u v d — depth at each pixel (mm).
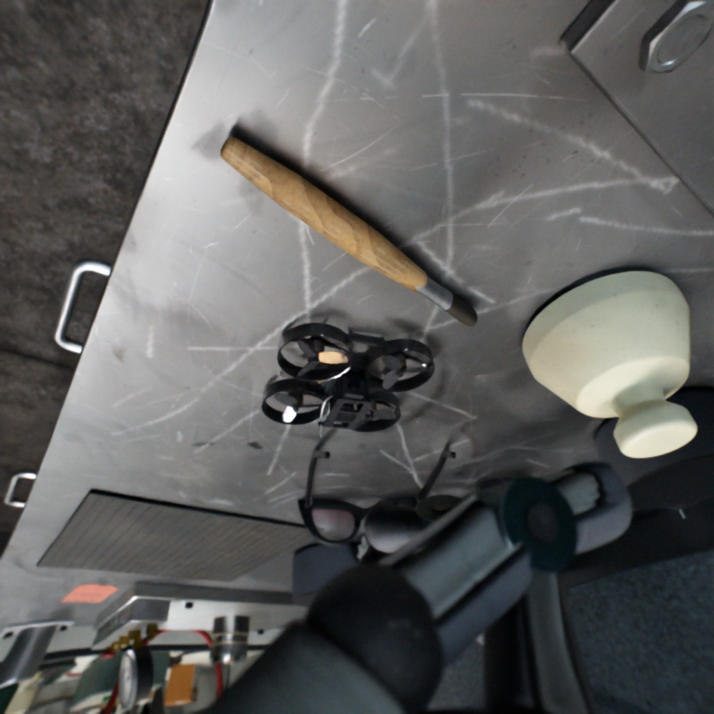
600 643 622
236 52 157
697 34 151
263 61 160
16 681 769
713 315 291
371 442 390
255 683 58
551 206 217
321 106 174
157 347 273
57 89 956
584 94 178
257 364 293
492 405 357
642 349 234
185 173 190
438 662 64
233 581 715
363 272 239
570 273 252
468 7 153
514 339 294
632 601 606
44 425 1931
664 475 345
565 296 257
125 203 1164
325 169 194
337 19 152
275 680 57
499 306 269
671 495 383
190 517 477
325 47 158
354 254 211
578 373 251
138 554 558
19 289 1352
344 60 162
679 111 175
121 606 710
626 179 209
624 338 237
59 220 1186
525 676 70
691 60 162
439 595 70
